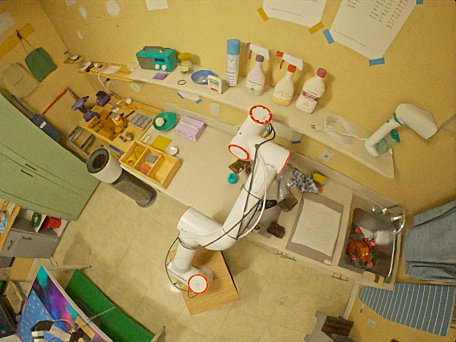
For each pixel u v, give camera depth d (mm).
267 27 498
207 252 1038
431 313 415
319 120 634
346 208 966
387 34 290
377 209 904
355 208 977
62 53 1070
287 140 1006
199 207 992
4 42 502
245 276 1567
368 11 273
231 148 521
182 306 1421
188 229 614
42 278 848
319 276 1519
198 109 1164
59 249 1590
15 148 806
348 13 315
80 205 1729
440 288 453
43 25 736
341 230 905
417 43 242
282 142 1046
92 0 563
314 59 520
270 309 1397
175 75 770
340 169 956
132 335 1078
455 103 256
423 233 601
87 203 1895
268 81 719
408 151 551
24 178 950
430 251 505
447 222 451
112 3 573
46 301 764
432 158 471
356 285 1382
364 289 1186
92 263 1562
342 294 1393
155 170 1063
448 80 234
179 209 1889
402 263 950
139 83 1179
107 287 1454
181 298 1460
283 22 454
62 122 1445
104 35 815
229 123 1144
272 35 519
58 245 1612
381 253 901
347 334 1009
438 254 443
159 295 1464
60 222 1627
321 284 1476
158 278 1546
